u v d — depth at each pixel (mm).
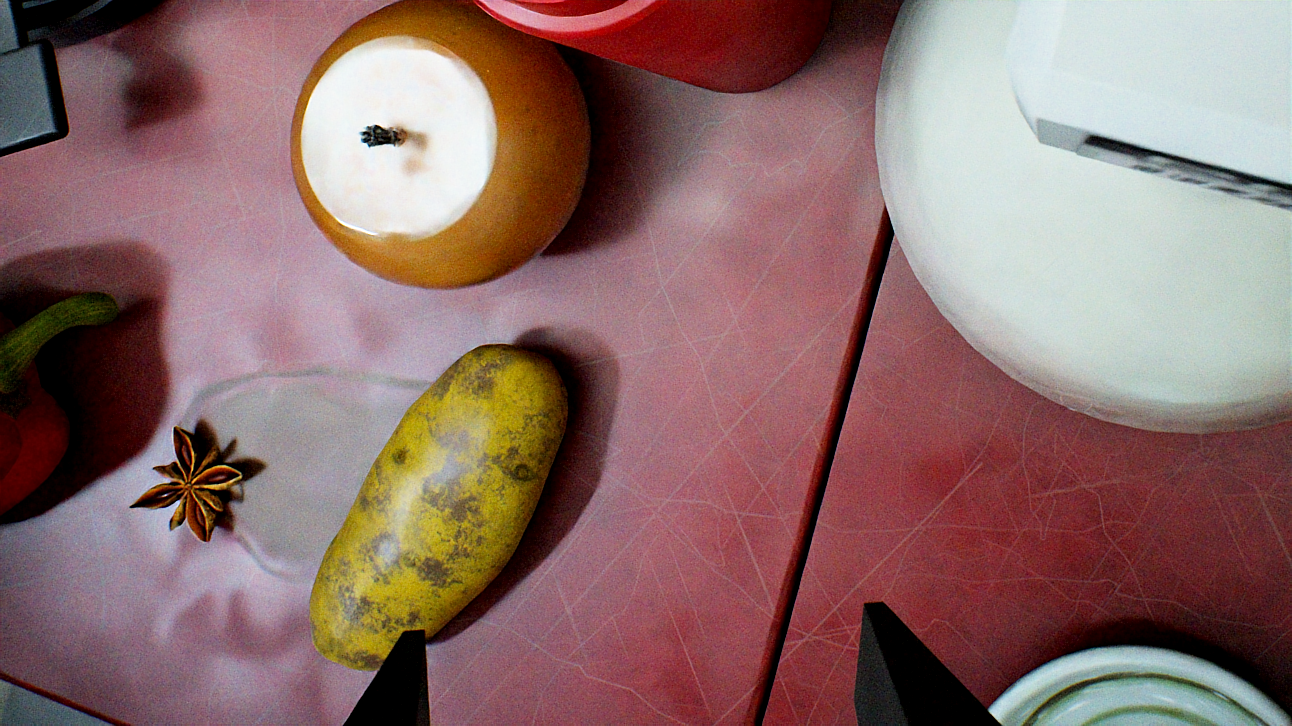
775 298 425
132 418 463
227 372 457
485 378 411
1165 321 269
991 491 408
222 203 463
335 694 442
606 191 437
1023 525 405
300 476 449
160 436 460
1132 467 401
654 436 428
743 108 431
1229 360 272
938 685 105
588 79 441
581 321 436
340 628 410
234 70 465
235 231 461
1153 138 61
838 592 414
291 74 461
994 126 277
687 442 426
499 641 433
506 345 422
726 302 427
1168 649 375
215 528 454
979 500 408
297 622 446
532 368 414
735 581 420
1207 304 264
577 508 431
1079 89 60
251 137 462
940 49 292
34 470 437
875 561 413
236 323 458
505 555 412
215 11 469
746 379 424
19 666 463
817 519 417
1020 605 404
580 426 433
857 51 426
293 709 444
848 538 415
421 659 107
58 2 461
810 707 413
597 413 432
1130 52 60
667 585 424
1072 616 401
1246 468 395
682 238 432
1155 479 399
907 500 412
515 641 432
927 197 297
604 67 441
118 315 467
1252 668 391
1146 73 59
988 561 406
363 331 449
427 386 443
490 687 432
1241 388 279
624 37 282
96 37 476
